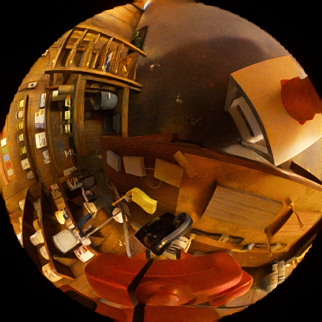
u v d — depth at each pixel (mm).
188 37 514
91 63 571
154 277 60
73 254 239
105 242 422
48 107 424
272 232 145
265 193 156
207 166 218
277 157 209
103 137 401
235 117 598
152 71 950
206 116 893
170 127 1128
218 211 217
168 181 277
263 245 159
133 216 500
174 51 703
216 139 922
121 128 1092
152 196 347
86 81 489
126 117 1089
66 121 724
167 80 925
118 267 67
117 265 70
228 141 865
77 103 523
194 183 249
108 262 71
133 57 797
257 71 139
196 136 1018
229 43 358
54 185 649
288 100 100
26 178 308
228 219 208
